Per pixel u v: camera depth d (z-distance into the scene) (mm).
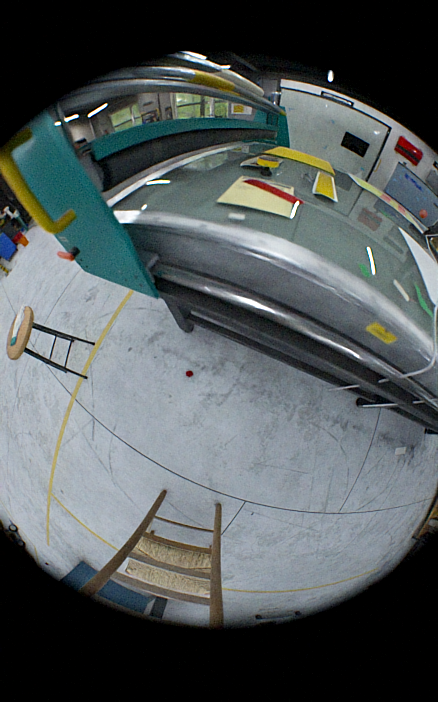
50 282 1392
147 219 251
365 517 559
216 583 156
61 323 1186
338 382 803
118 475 798
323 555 452
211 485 809
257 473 834
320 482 774
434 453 607
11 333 487
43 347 1105
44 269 1507
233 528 676
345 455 827
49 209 154
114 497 725
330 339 265
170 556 292
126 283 360
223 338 1126
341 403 962
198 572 211
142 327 1157
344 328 265
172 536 633
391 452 767
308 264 208
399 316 184
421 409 260
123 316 1190
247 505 749
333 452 847
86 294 1281
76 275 1383
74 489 692
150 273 319
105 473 792
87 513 617
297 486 781
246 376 1043
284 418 951
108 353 1092
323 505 696
